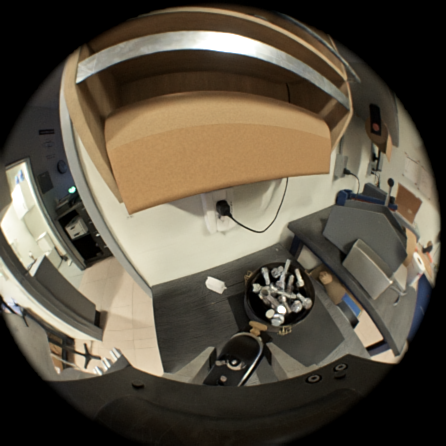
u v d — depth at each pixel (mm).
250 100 126
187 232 408
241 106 124
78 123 57
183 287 459
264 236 540
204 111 117
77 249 1465
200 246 456
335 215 343
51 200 978
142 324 986
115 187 148
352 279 258
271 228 528
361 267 223
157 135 116
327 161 203
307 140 167
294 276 384
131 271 403
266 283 361
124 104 158
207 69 152
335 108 133
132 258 391
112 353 219
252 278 408
